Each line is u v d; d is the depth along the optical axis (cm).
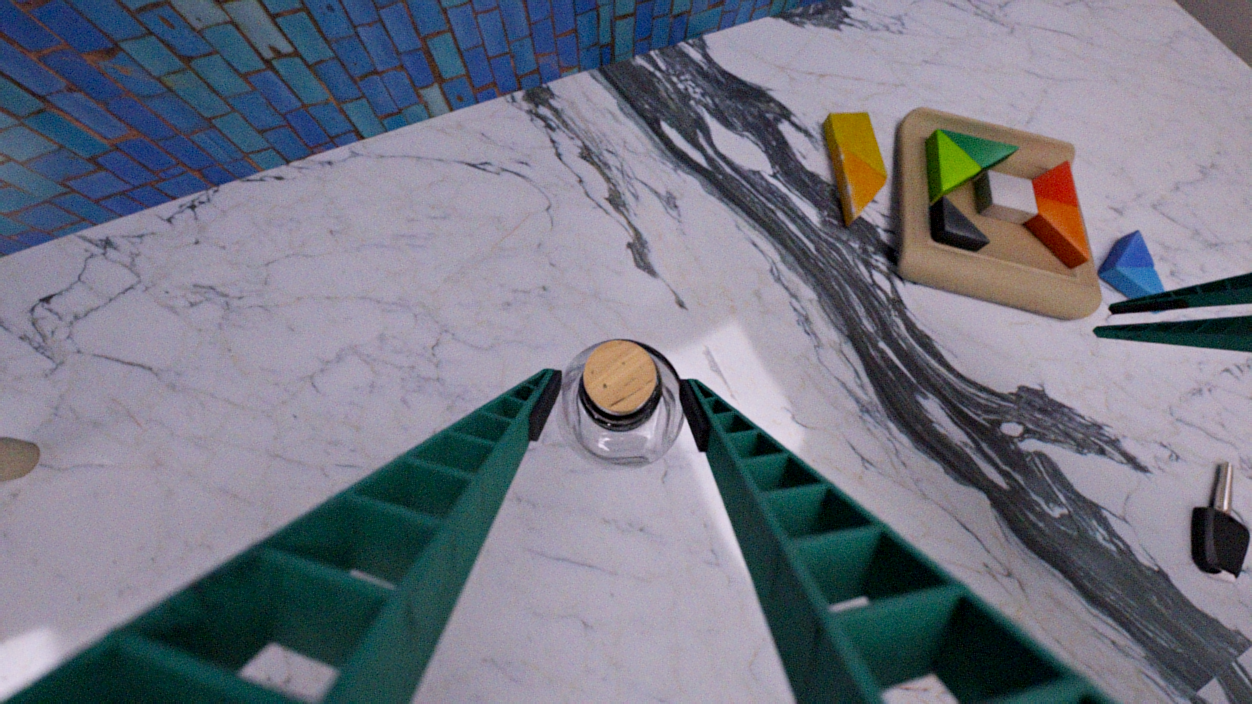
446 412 30.0
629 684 25.4
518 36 34.9
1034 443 31.0
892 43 43.8
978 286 33.5
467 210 35.3
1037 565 28.4
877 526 5.0
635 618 26.5
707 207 36.4
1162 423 31.9
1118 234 37.4
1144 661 26.8
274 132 33.3
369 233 34.3
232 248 33.4
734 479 6.4
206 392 29.7
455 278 33.3
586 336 32.2
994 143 36.7
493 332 32.0
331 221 34.5
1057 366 33.1
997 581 28.0
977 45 44.3
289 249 33.5
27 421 28.6
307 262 33.2
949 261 33.3
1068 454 30.9
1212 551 28.2
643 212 35.9
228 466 28.3
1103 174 39.5
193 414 29.2
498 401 8.3
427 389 30.5
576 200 36.1
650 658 25.8
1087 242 34.9
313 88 31.7
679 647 26.1
